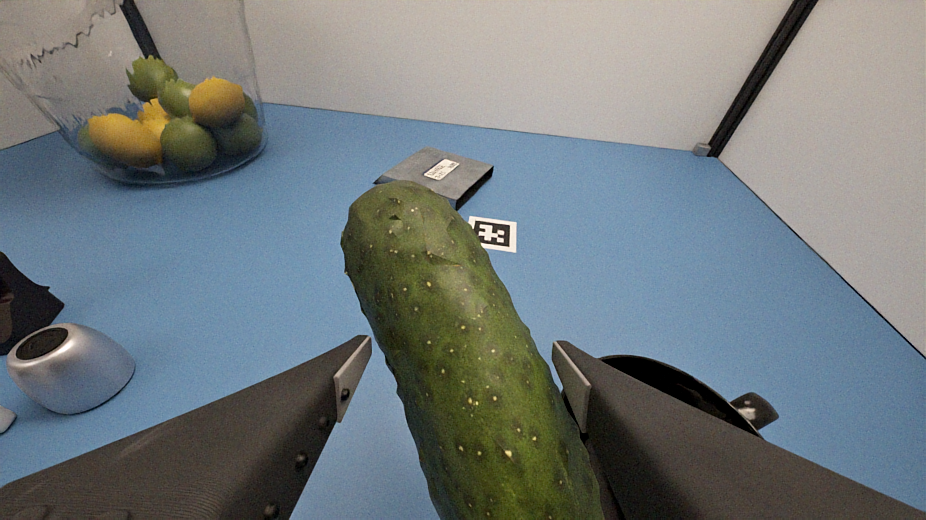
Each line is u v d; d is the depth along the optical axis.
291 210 0.412
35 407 0.224
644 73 0.554
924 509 0.207
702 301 0.331
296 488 0.063
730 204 0.480
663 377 0.199
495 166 0.532
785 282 0.359
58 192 0.415
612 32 0.526
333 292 0.315
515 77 0.591
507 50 0.566
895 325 0.317
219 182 0.452
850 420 0.247
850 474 0.219
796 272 0.373
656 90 0.567
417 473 0.207
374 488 0.200
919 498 0.211
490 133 0.637
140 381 0.241
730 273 0.365
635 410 0.066
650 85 0.564
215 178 0.460
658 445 0.056
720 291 0.343
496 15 0.537
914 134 0.325
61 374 0.203
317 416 0.071
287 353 0.264
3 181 0.427
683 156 0.602
